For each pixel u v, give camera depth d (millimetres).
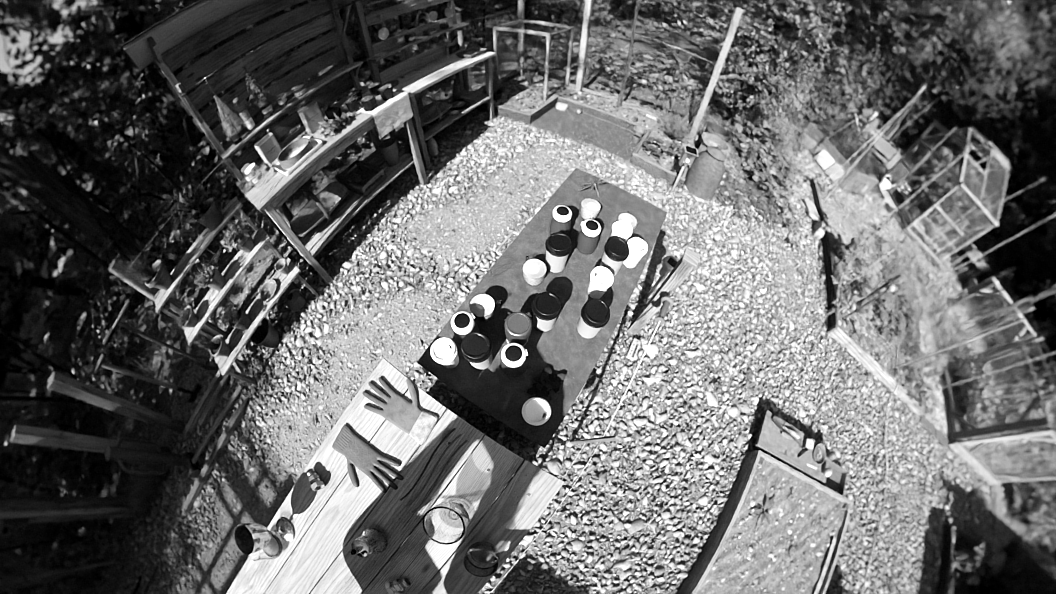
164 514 876
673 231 2014
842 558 760
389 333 1651
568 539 1153
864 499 922
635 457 1345
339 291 1786
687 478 1262
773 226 2098
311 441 1331
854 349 1436
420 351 1605
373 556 544
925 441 965
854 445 1150
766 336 1613
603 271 1010
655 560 1052
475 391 934
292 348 1577
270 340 1510
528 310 1063
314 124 1335
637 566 1037
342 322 1678
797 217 2188
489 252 1905
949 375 1116
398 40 1512
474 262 1870
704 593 842
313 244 1660
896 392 1232
